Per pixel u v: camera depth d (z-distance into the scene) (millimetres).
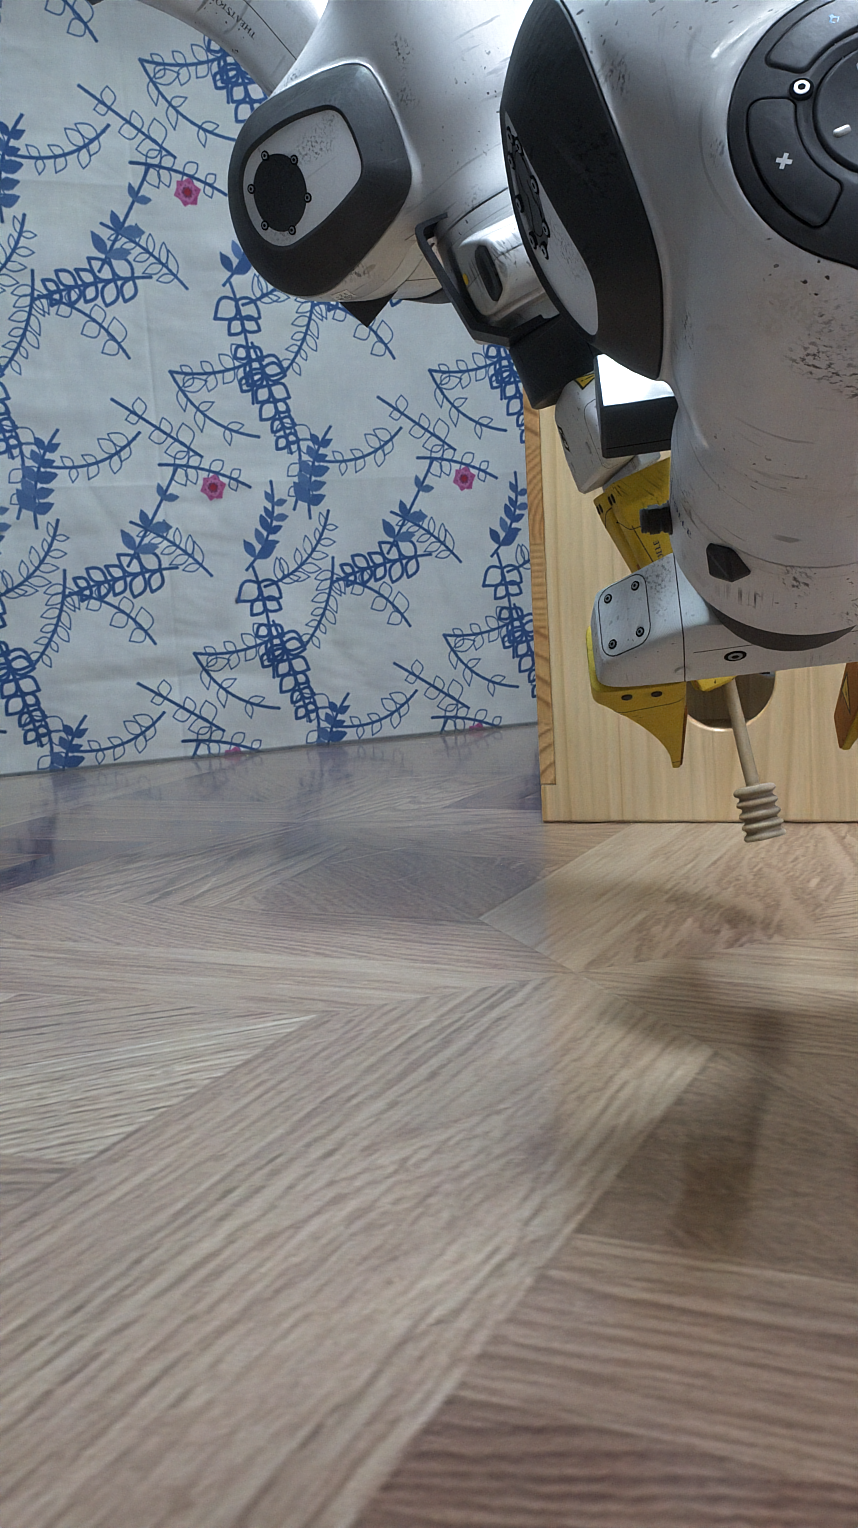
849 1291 388
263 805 1224
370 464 1602
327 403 1580
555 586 1043
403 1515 310
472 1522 307
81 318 1489
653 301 422
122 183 1492
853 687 640
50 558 1499
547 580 1044
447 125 688
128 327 1505
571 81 421
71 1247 438
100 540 1513
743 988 646
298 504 1579
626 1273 401
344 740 1620
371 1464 327
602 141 416
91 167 1481
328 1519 310
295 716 1599
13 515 1484
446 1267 410
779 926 746
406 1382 356
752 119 359
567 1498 312
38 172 1466
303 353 1566
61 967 749
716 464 443
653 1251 413
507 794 1207
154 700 1546
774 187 355
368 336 1588
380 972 702
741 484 440
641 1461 323
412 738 1632
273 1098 545
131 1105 548
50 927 837
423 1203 450
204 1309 397
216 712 1569
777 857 908
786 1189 447
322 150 708
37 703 1507
